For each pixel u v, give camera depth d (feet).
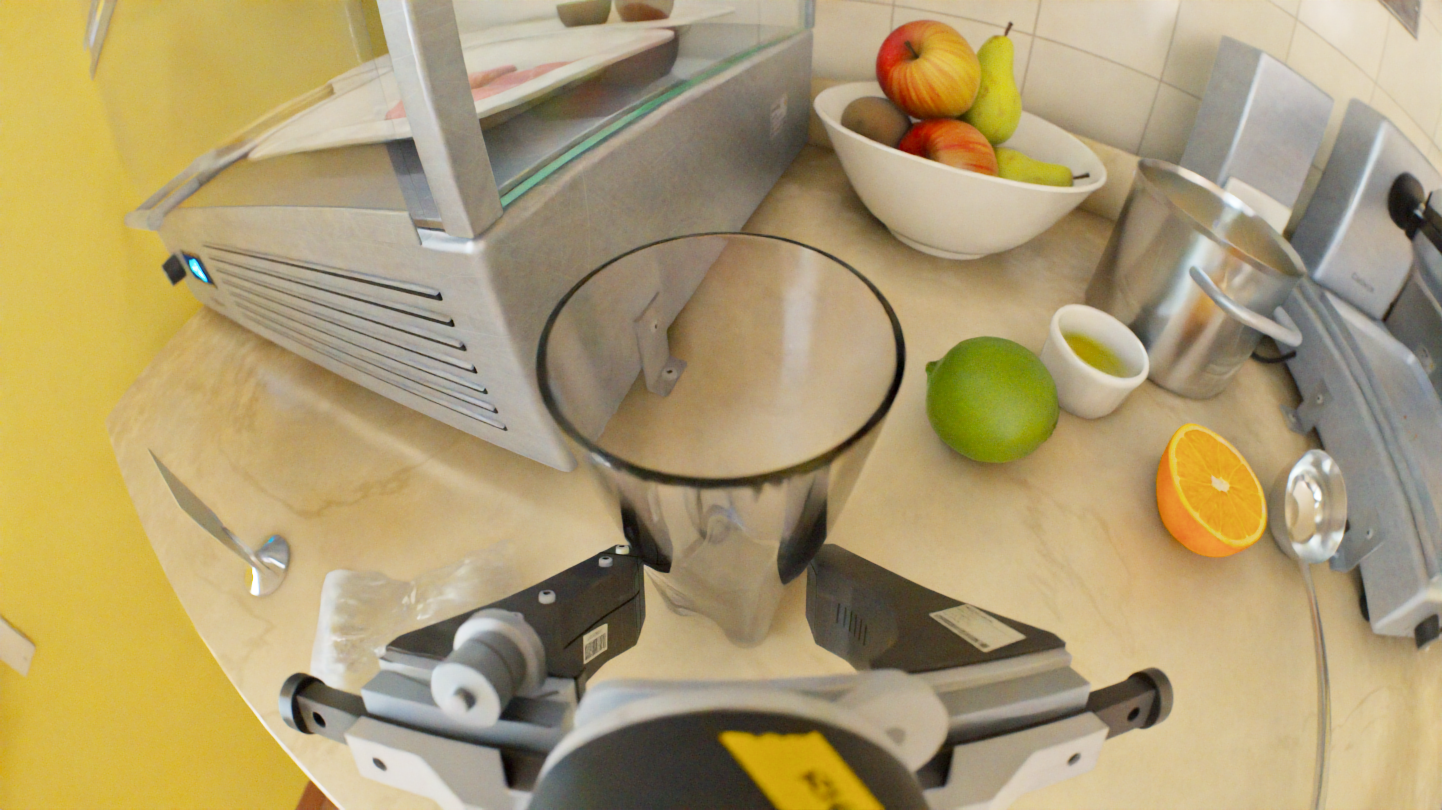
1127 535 0.699
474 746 0.211
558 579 0.406
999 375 0.690
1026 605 0.641
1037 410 0.677
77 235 0.688
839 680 0.201
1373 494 0.507
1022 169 1.069
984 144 0.973
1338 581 0.536
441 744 0.206
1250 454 0.787
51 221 0.536
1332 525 0.551
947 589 0.669
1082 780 0.457
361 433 0.866
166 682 1.183
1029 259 1.258
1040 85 1.349
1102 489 0.764
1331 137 0.810
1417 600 0.286
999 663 0.261
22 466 0.513
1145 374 0.774
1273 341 1.065
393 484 0.789
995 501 0.763
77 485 0.820
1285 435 0.814
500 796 0.178
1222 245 0.661
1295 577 0.576
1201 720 0.465
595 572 0.429
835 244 1.272
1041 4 1.147
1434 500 0.364
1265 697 0.449
